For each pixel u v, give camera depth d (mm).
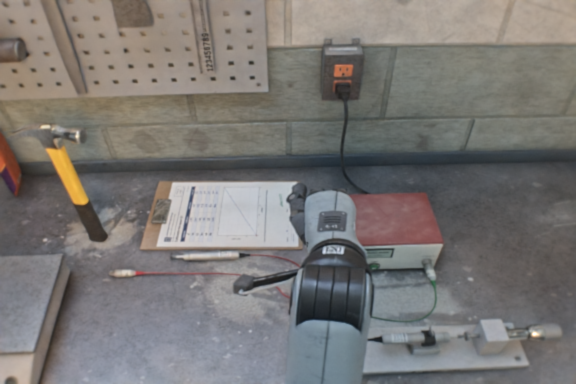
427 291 935
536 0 901
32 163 1190
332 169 1212
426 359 815
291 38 960
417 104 1088
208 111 1092
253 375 815
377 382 801
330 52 942
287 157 1189
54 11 849
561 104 1092
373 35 956
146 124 1120
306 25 938
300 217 663
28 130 815
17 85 1006
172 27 916
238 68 989
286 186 1161
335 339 467
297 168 1217
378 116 1112
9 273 898
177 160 1189
